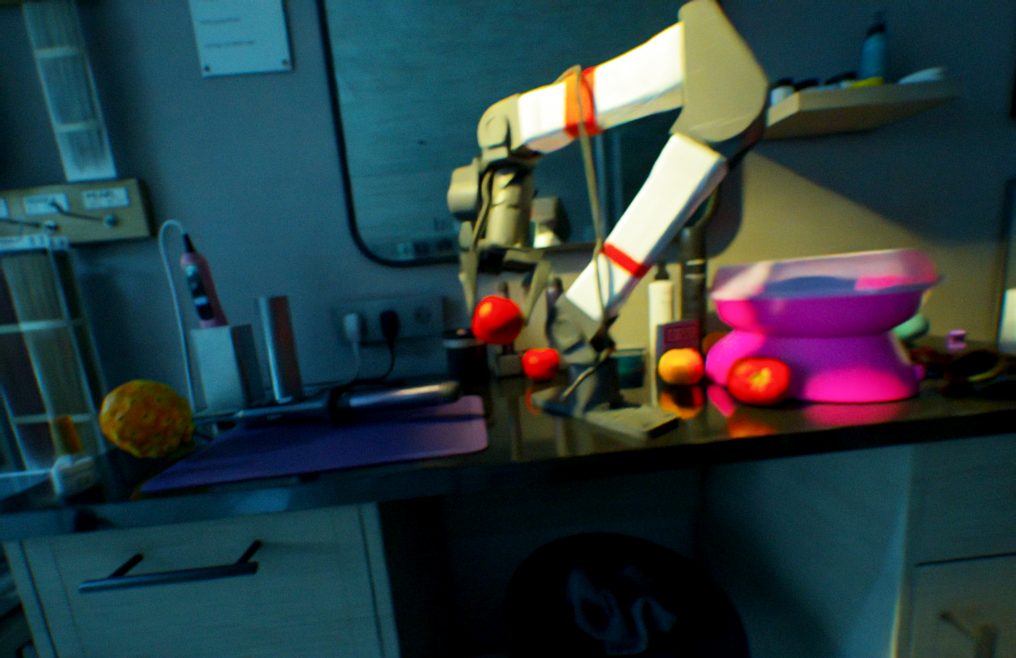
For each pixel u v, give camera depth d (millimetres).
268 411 544
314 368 834
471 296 464
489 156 490
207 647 437
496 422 506
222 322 690
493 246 475
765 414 448
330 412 516
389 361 838
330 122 760
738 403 490
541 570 663
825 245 832
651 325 783
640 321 844
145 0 717
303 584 429
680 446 397
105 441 799
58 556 413
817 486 559
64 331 726
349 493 392
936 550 450
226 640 436
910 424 403
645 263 426
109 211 752
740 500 738
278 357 684
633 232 422
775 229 823
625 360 679
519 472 395
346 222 790
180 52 732
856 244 834
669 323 673
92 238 759
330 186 778
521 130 467
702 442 398
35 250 701
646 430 413
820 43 769
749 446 400
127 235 760
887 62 779
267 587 428
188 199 773
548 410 532
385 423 533
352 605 435
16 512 386
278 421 544
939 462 433
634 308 839
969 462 434
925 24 771
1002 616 468
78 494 413
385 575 430
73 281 749
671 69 367
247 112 752
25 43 721
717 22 332
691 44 345
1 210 743
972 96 795
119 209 752
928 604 462
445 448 433
